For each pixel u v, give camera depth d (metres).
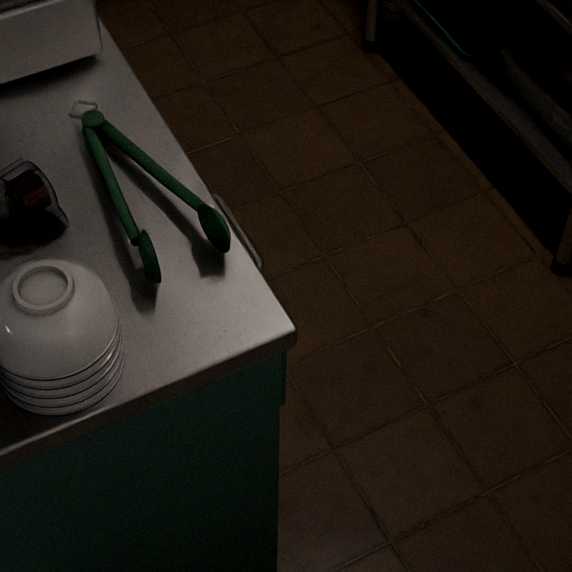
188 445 1.069
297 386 2.019
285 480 1.893
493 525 1.842
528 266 2.210
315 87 2.553
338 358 2.060
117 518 1.103
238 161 2.393
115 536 1.127
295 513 1.853
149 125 1.178
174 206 1.102
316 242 2.245
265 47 2.645
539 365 2.054
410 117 2.491
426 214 2.299
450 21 2.357
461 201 2.324
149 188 1.118
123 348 0.985
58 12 1.167
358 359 2.059
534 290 2.170
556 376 2.038
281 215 2.292
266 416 1.103
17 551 1.054
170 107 2.503
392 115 2.494
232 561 1.311
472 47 2.302
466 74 2.258
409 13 2.388
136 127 1.175
